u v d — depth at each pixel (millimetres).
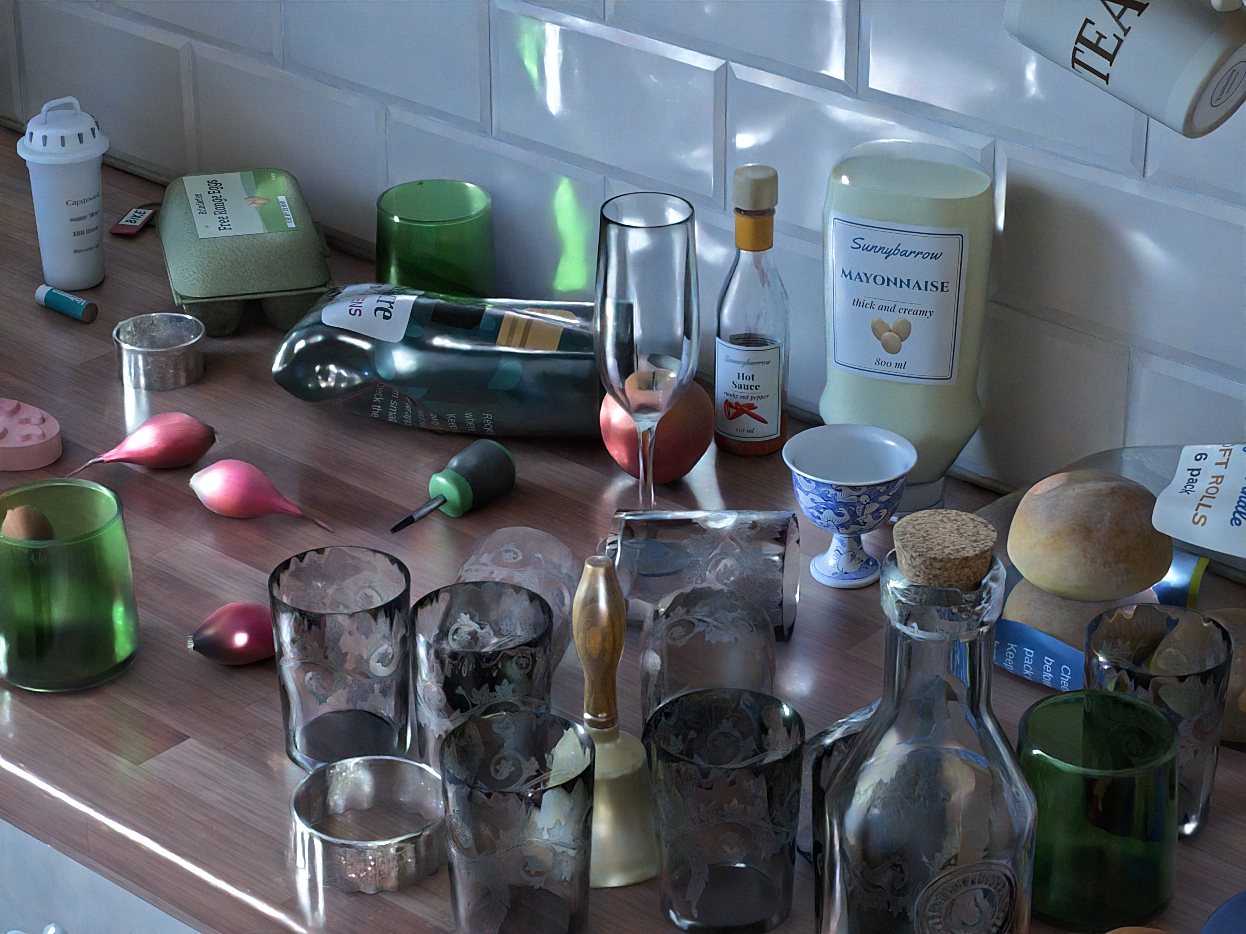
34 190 2161
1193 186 1749
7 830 1707
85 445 1976
